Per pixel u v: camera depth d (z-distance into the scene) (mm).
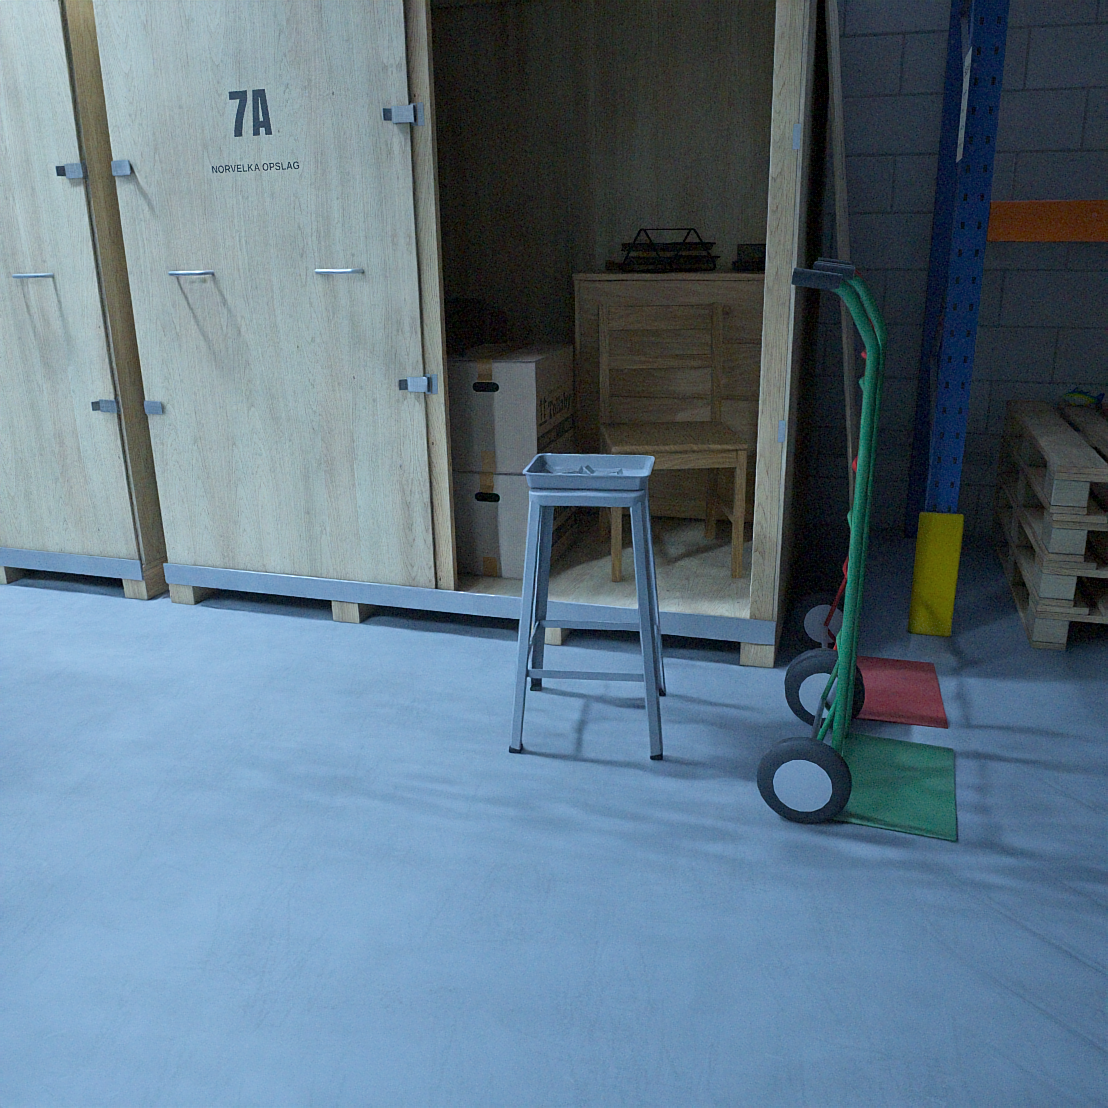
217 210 2946
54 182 3085
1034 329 3779
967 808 2147
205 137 2886
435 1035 1557
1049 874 1918
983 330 3835
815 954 1720
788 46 2375
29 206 3140
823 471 4186
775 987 1645
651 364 3423
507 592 3134
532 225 4165
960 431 2891
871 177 3789
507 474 3161
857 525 1922
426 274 2827
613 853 2016
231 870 1977
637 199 4005
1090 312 3704
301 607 3396
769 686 2748
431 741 2479
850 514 2087
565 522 3501
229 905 1871
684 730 2513
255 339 3040
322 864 1994
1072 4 3425
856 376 4029
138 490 3394
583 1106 1423
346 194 2810
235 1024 1582
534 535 2286
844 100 3736
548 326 4277
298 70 2741
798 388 2985
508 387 3064
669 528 3785
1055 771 2286
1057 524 2828
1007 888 1880
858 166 3791
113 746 2472
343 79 2712
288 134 2807
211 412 3168
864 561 2293
